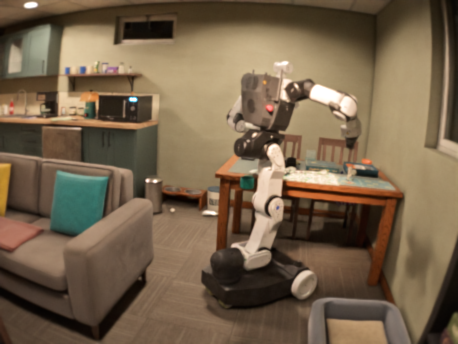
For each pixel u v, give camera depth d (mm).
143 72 3868
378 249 2327
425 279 1611
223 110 3802
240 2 3516
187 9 3628
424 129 1920
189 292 2232
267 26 3526
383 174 2724
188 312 2010
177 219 3501
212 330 1856
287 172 2495
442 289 753
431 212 1695
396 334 1612
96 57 3930
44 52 3721
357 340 1625
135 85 3917
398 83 2525
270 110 1912
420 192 1908
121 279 1810
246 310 2076
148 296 2133
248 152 1979
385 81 2947
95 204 1883
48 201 2075
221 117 3822
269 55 3590
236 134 3832
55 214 1895
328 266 2700
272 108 1917
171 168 4049
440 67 1789
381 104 3075
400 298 1937
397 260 2154
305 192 2353
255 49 3602
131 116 3488
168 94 3871
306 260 2795
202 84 3781
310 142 3708
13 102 4285
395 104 2600
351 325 1775
